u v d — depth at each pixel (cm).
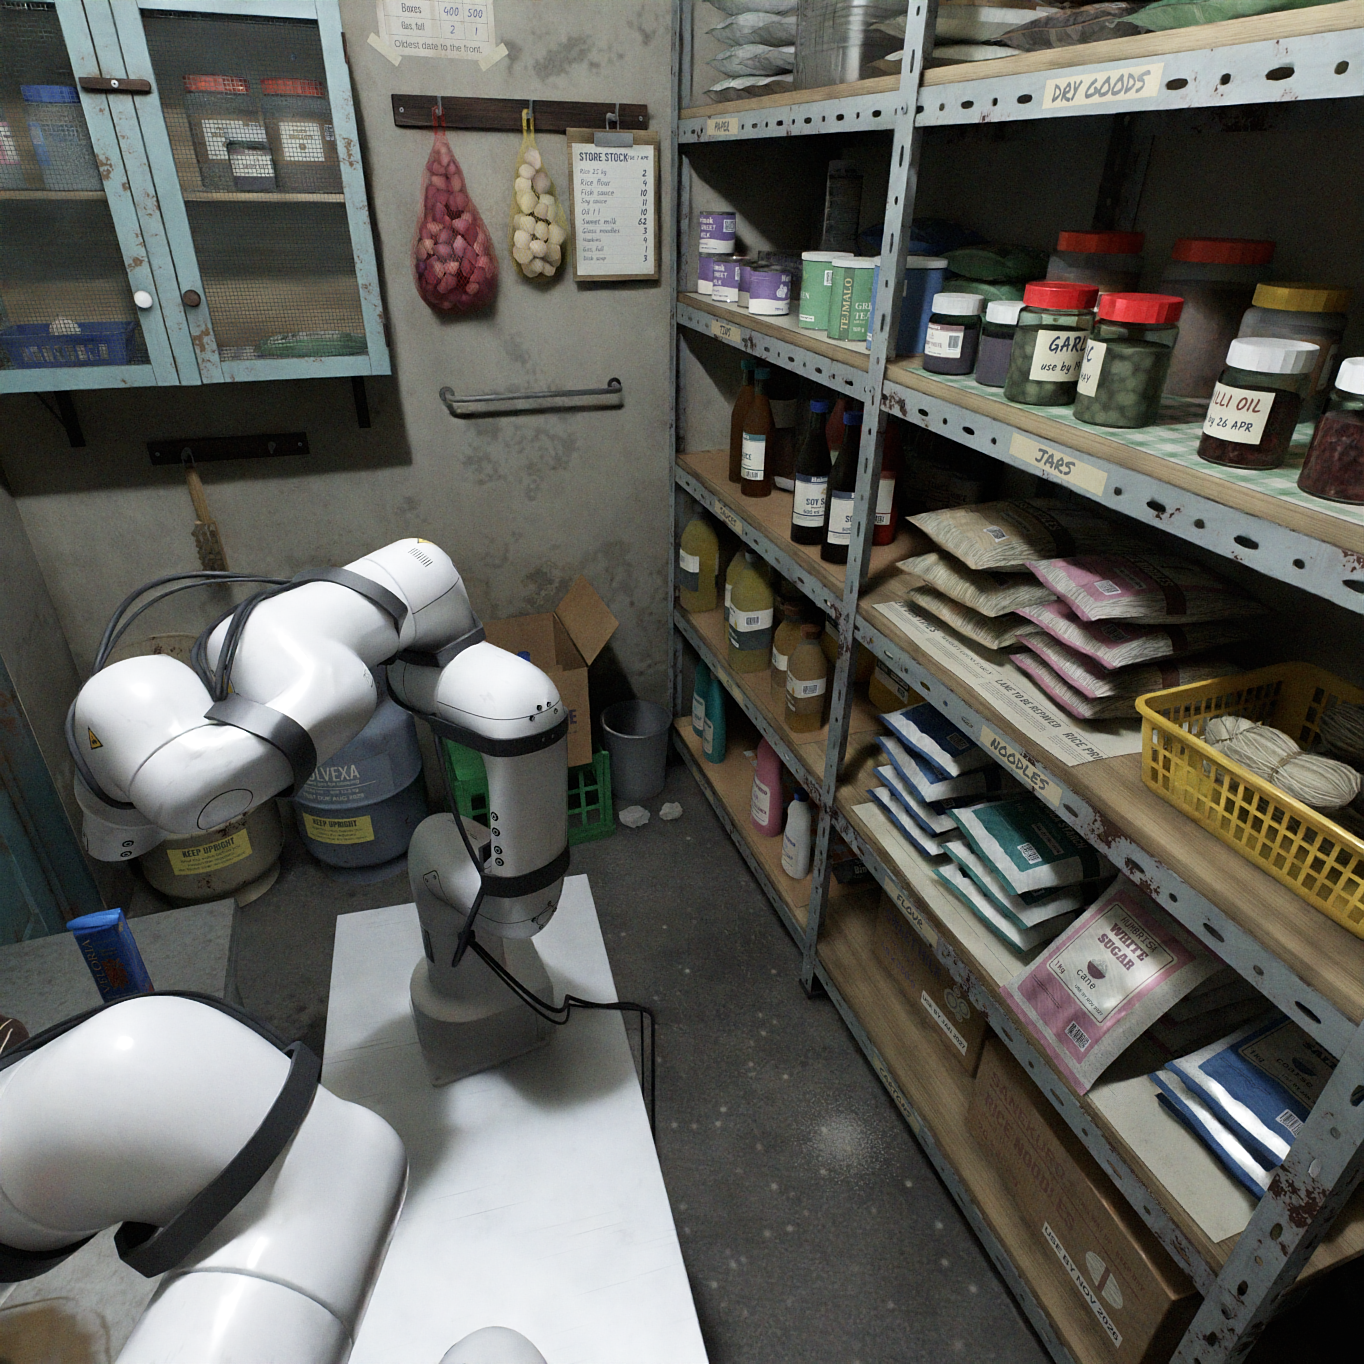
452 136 174.0
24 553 178.4
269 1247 34.1
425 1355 71.9
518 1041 95.6
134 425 178.7
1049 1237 127.5
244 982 186.9
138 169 137.0
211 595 199.0
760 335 159.3
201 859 192.6
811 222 205.1
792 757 174.9
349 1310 34.8
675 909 207.2
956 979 130.7
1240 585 109.3
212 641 63.6
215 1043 35.9
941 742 138.8
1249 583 118.5
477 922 81.6
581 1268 77.8
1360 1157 76.5
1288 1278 86.4
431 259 174.0
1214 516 78.8
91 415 175.5
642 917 204.9
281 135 155.4
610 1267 77.9
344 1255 35.4
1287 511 72.8
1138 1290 110.8
